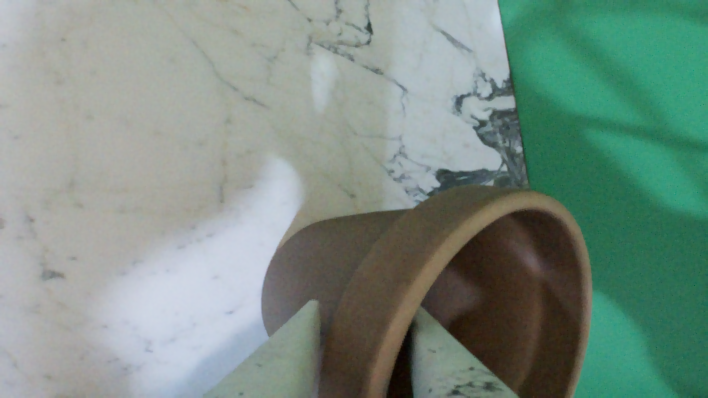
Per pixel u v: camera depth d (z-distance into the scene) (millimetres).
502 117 306
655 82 245
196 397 201
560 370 195
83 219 167
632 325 319
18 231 155
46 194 159
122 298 178
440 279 225
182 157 186
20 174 153
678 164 254
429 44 259
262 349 114
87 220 168
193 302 196
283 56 207
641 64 246
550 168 314
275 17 202
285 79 209
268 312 200
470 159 291
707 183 247
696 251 266
